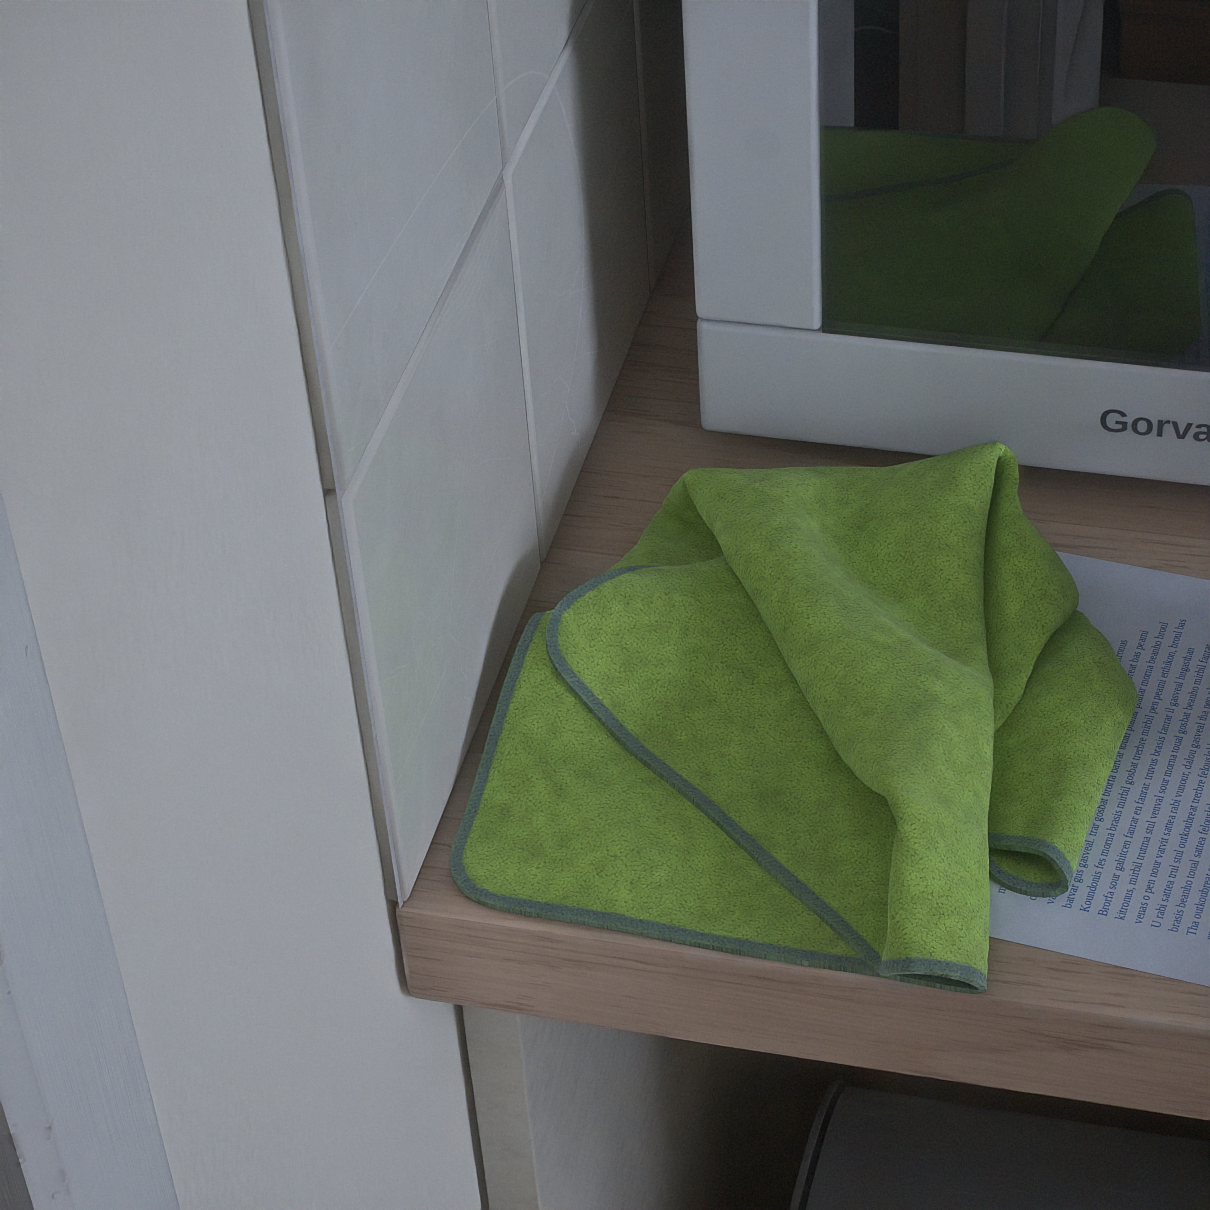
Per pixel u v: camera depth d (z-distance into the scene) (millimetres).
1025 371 939
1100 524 964
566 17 906
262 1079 763
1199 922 831
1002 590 911
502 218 863
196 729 685
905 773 836
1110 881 845
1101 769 861
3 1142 579
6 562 544
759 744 884
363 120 729
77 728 616
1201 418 934
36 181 564
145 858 663
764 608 900
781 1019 844
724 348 963
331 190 712
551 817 868
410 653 825
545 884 852
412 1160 917
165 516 650
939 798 835
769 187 917
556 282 934
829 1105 1310
